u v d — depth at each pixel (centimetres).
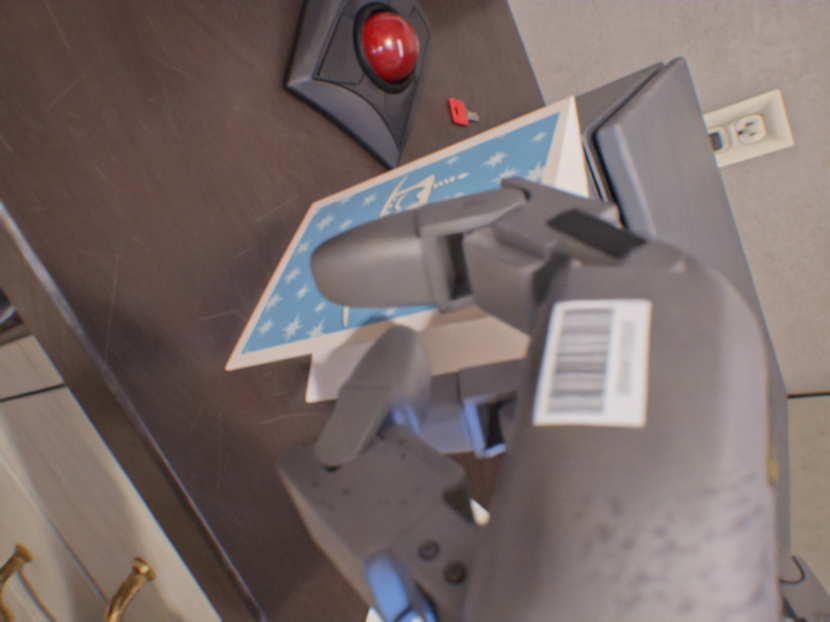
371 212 32.3
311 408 34.8
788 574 31.6
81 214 26.5
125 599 39.9
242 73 35.7
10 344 36.2
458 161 30.3
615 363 9.0
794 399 79.6
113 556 43.7
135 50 30.3
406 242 14.7
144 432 26.9
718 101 72.1
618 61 75.2
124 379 26.6
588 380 9.0
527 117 29.1
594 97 57.8
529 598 7.6
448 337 29.6
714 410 8.1
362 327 25.7
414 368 15.4
